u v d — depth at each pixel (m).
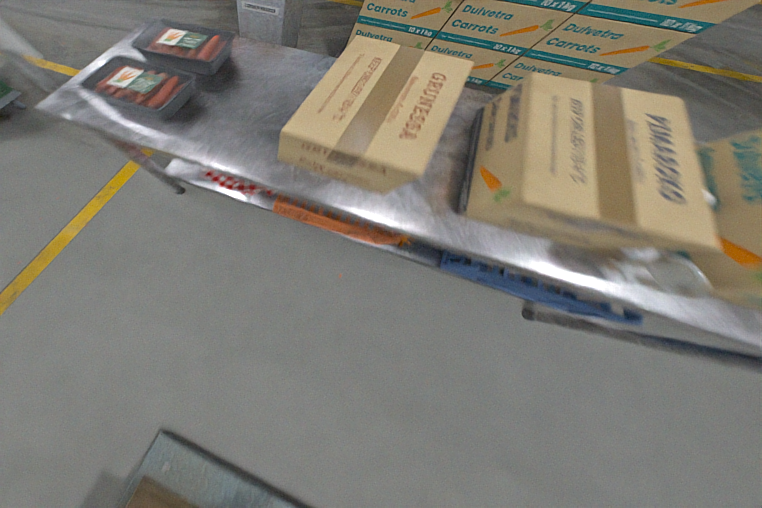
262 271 1.051
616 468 0.780
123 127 0.486
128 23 1.796
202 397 0.875
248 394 0.876
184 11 1.845
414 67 0.391
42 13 1.868
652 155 0.316
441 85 0.374
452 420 0.836
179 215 1.164
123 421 0.851
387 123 0.346
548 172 0.309
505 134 0.376
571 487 0.764
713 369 0.881
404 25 1.146
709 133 1.302
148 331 0.964
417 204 0.407
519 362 0.900
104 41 1.715
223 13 1.825
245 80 0.534
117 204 1.194
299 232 1.119
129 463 0.806
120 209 1.183
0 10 1.895
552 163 0.314
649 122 0.338
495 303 0.983
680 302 0.339
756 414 0.828
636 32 0.890
